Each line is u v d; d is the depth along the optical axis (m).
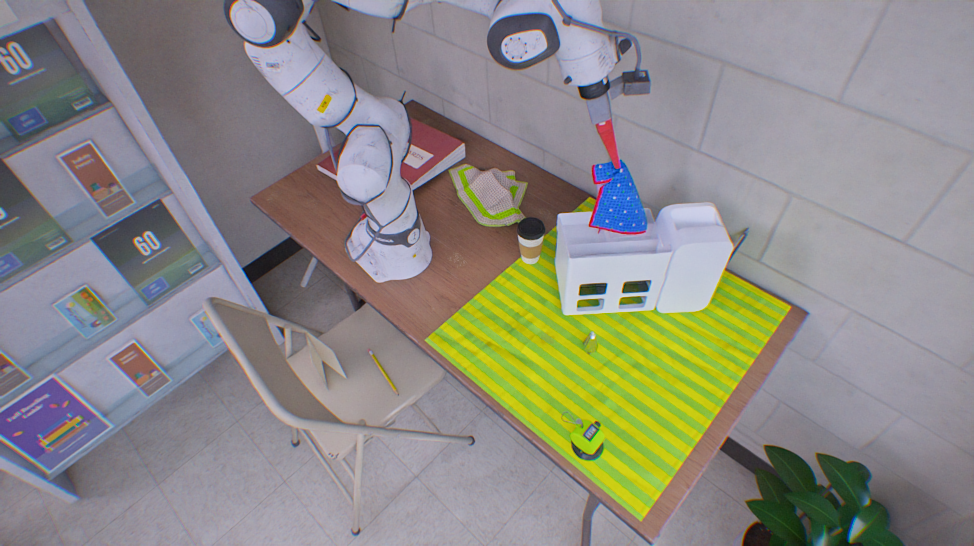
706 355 1.116
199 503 1.725
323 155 1.627
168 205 1.658
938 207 0.872
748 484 1.664
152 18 1.543
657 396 1.064
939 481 1.190
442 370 1.489
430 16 1.499
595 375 1.102
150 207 1.615
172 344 1.832
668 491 0.948
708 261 1.055
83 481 1.791
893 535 1.080
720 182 1.149
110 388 1.736
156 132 1.360
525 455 1.768
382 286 1.287
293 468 1.784
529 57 0.836
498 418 1.857
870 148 0.895
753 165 1.070
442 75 1.621
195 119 1.786
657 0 1.009
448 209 1.443
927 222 0.897
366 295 1.272
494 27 0.825
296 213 1.469
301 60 0.923
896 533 1.386
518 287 1.260
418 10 1.520
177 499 1.737
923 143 0.834
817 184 0.998
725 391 1.062
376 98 1.056
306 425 1.098
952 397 1.049
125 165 1.581
